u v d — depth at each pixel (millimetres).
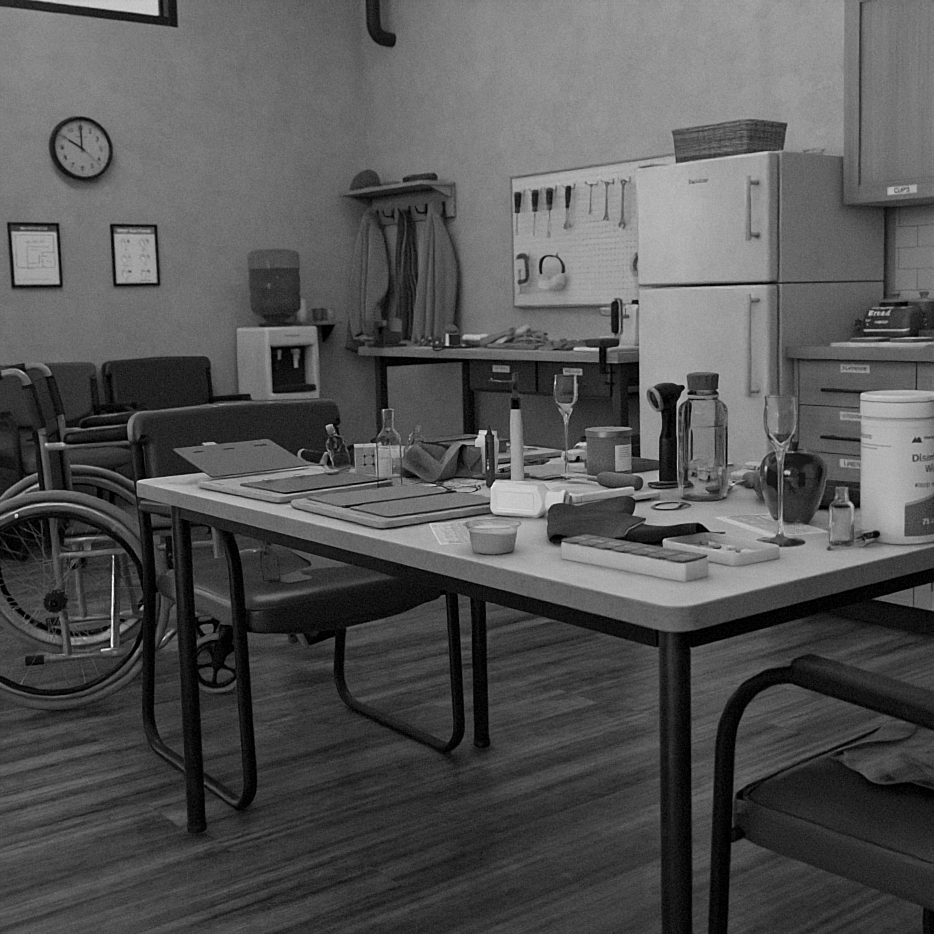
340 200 7070
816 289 4309
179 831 2651
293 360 6651
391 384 7153
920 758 1575
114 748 3163
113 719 3388
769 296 4163
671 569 1553
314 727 3282
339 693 3459
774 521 1931
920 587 3928
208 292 6621
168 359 6400
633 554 1600
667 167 4455
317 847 2555
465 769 2959
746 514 1994
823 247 4315
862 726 3181
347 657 3924
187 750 2623
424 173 6730
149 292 6422
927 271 4445
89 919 2278
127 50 6260
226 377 6720
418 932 2199
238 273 6719
